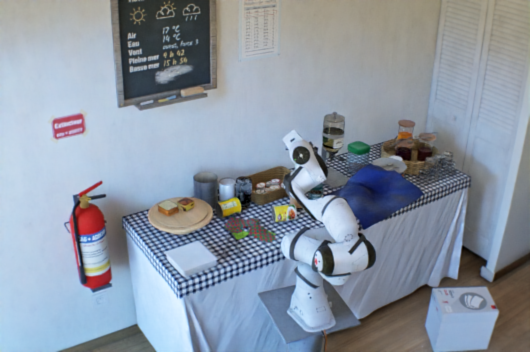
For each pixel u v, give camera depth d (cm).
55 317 283.1
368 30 326.9
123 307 305.2
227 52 281.5
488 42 328.5
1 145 235.7
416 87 368.4
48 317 280.7
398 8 333.4
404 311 337.8
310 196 295.3
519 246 368.1
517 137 323.1
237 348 274.8
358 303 314.9
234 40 281.1
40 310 276.6
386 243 307.8
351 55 327.0
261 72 297.3
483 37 330.9
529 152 328.2
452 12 346.1
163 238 267.0
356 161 342.8
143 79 261.0
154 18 252.3
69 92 244.5
